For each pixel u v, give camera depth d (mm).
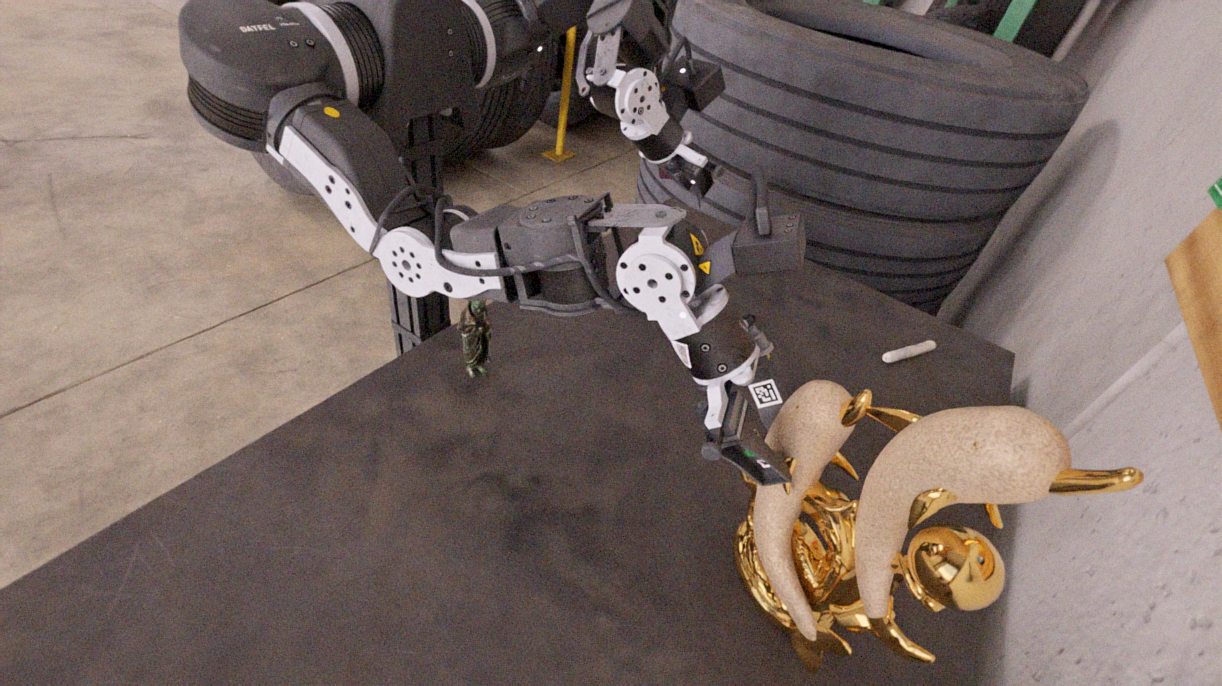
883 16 1557
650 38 590
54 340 1670
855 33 1574
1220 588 332
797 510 443
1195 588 348
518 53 655
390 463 530
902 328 848
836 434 399
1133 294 663
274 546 453
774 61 1048
